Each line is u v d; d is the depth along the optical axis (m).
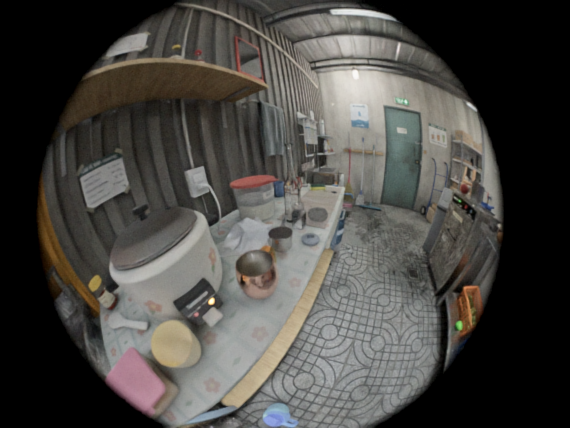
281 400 0.312
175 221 0.220
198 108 0.475
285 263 0.382
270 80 0.832
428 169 1.400
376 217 1.950
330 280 1.131
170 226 0.205
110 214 0.271
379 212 2.080
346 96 1.769
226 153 0.677
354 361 0.455
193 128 0.503
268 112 0.738
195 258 0.215
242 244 0.454
